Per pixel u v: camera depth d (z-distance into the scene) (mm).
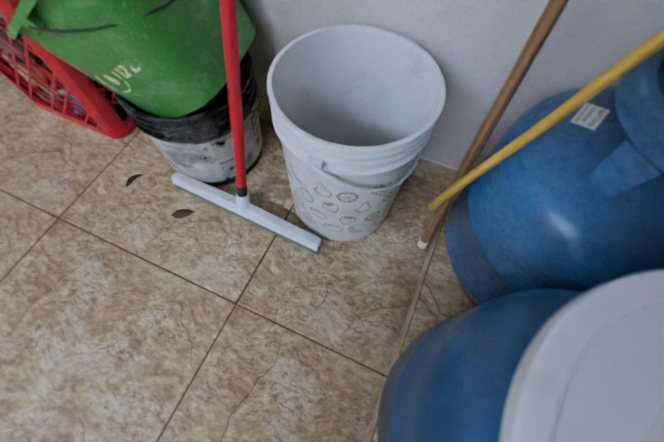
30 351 709
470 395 304
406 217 876
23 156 936
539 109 484
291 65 617
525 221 434
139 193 891
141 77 570
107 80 605
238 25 628
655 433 193
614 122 433
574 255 398
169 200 883
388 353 723
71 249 814
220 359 710
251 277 794
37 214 855
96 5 462
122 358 707
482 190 529
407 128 715
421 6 567
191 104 619
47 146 954
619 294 223
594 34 498
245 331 737
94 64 566
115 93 680
